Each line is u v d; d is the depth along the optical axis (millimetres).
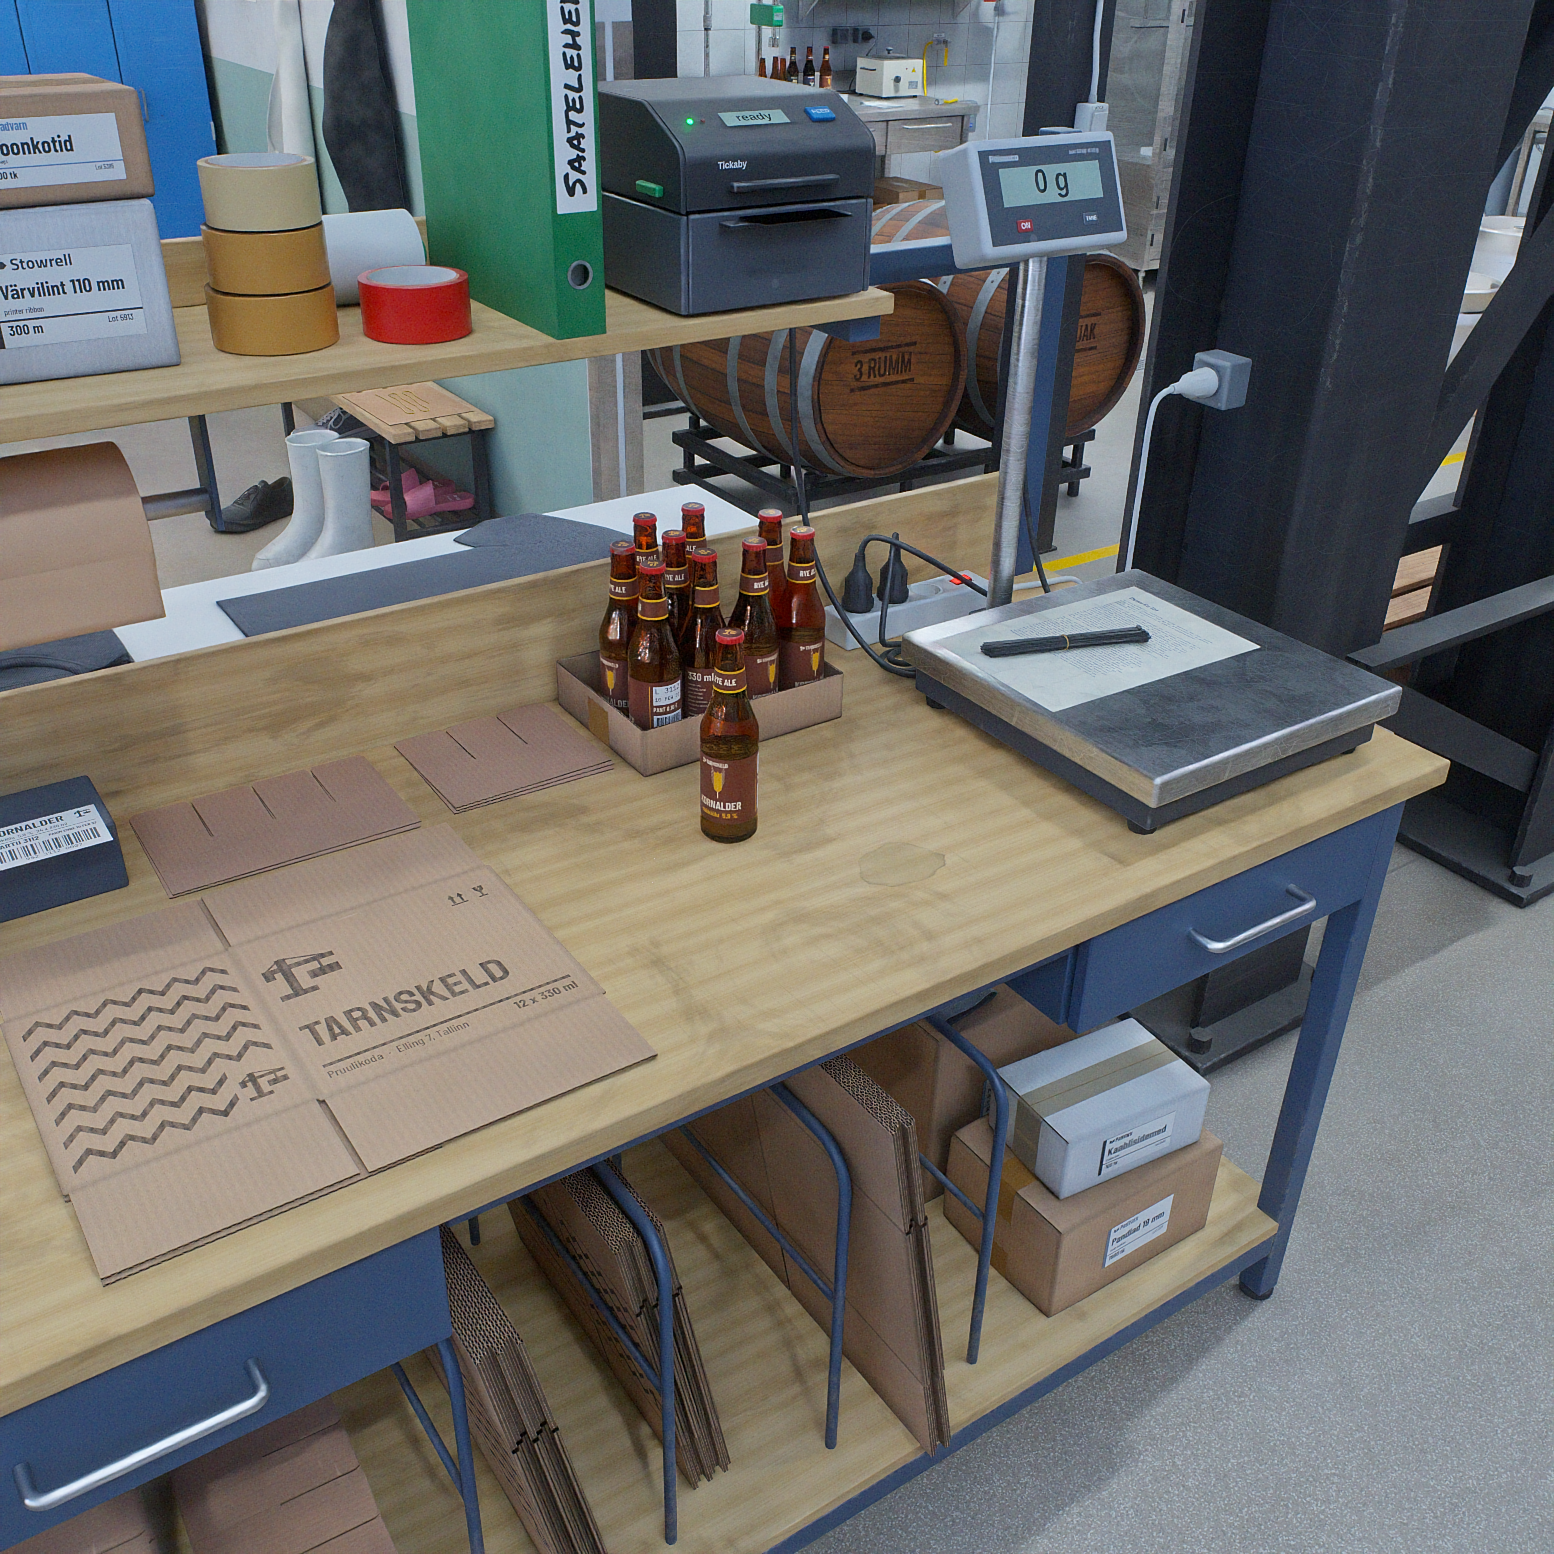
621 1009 1338
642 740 1664
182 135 5634
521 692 1820
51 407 1162
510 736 1753
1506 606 2615
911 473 4716
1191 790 1571
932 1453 1793
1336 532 2270
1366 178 1979
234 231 1263
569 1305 1952
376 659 1692
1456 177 2070
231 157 1294
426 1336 1226
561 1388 1868
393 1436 1806
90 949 1387
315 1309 1144
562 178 1304
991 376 4661
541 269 1355
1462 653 3268
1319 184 2182
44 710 1508
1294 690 1713
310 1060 1262
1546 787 3071
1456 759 2860
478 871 1510
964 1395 1871
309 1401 1182
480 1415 1521
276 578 2408
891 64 7388
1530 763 3046
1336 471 2204
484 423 4323
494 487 4496
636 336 1410
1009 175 1666
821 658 1778
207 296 1296
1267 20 2178
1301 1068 2009
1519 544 3093
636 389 3840
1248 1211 2145
